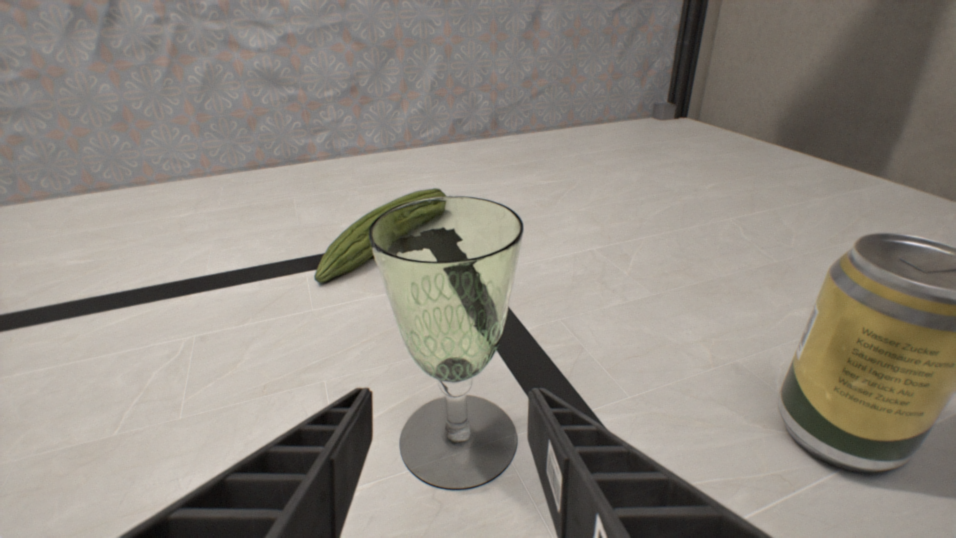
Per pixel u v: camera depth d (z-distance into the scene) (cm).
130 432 28.6
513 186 61.9
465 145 78.2
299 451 10.5
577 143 77.6
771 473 25.1
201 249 49.0
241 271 44.9
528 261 45.1
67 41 55.9
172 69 61.1
